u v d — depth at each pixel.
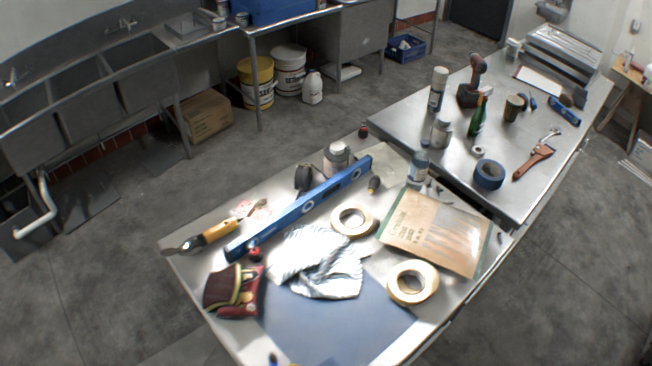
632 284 1.952
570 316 1.845
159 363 1.652
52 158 2.084
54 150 1.869
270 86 3.068
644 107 3.169
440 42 4.374
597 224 2.350
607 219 2.383
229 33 2.312
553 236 2.284
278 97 3.357
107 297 1.890
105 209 2.369
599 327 1.764
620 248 2.180
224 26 2.317
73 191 2.461
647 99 3.097
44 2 1.777
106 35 2.237
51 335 1.648
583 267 2.089
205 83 3.149
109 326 1.761
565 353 1.680
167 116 2.882
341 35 2.977
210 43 2.957
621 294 1.908
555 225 2.353
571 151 1.489
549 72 2.017
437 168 1.399
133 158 2.754
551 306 1.908
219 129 2.989
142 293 1.938
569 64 1.937
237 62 3.261
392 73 3.725
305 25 3.269
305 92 3.231
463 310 1.930
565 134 1.580
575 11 3.380
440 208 1.202
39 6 1.764
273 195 1.289
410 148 1.466
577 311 1.864
